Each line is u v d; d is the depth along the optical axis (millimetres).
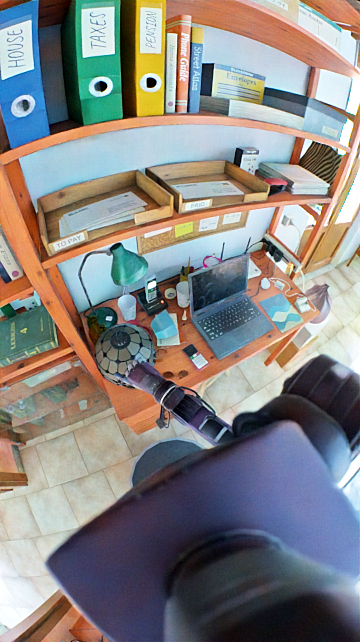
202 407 501
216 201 619
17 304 866
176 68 268
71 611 530
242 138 706
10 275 506
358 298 2211
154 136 596
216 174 750
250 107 378
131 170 623
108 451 1401
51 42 190
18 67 130
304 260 1112
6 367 720
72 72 217
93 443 1423
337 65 245
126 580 68
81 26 107
